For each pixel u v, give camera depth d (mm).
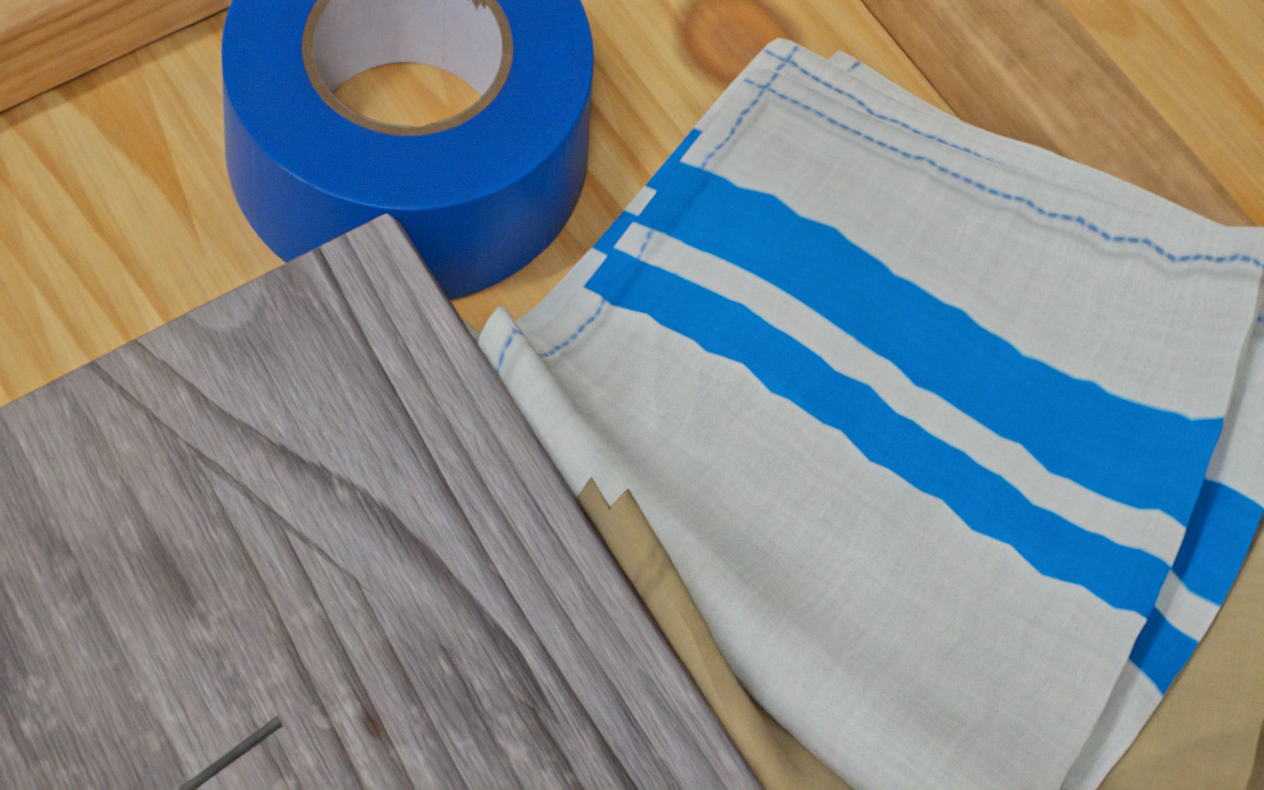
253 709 363
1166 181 461
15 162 464
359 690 366
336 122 449
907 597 411
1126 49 511
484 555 383
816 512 420
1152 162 464
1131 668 409
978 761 384
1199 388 429
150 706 361
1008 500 425
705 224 461
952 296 452
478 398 401
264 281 412
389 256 418
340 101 452
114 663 365
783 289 449
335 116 450
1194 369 431
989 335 447
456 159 446
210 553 378
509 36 466
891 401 436
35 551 375
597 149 479
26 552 375
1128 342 441
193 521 382
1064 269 452
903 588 412
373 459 392
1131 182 460
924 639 405
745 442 428
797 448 428
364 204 438
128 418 393
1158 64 509
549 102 457
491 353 413
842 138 479
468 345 408
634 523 381
